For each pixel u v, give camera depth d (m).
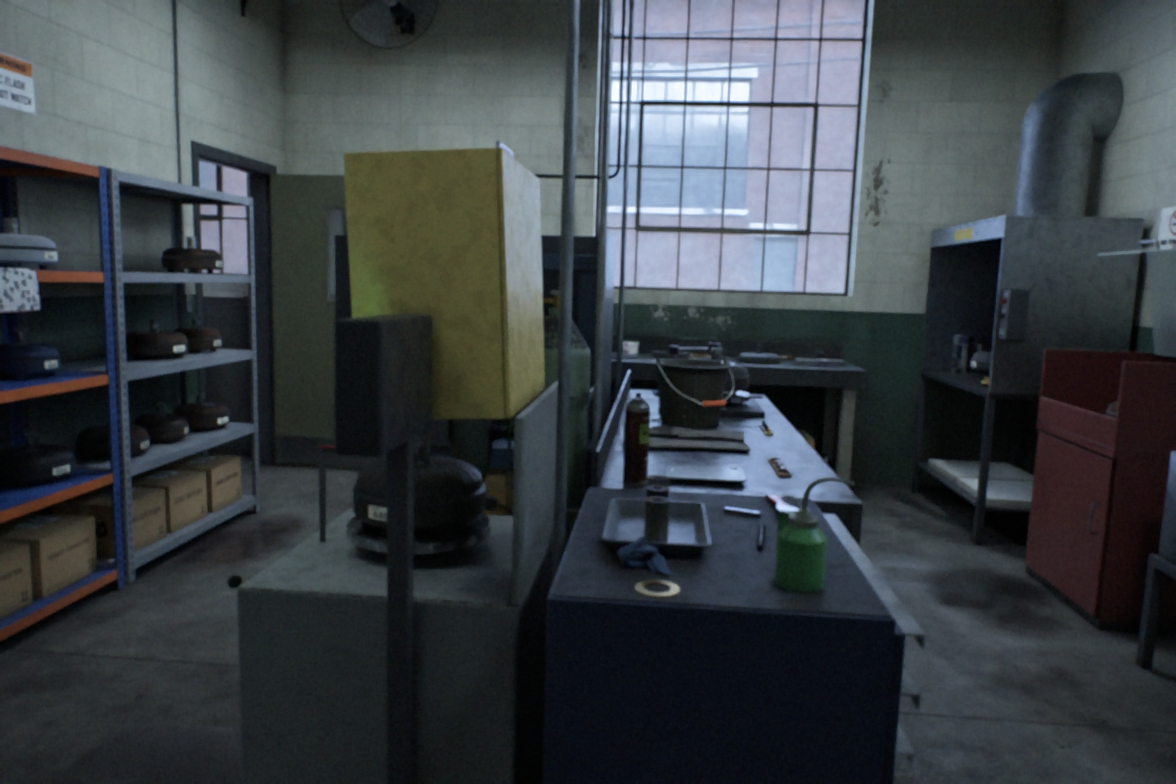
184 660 2.996
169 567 3.926
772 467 2.491
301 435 6.000
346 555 1.831
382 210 1.607
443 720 1.626
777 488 2.232
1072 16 5.344
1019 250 4.440
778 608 1.282
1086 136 4.766
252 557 4.099
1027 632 3.482
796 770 1.304
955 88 5.593
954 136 5.633
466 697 1.615
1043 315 4.472
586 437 2.742
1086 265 4.421
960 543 4.696
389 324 1.349
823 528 1.719
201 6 4.883
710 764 1.314
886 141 5.674
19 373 3.206
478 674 1.607
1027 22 5.503
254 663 1.644
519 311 1.747
